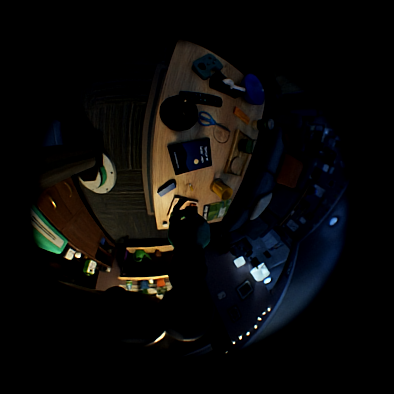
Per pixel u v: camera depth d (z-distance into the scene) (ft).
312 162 1.055
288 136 1.236
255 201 2.786
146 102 1.126
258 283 2.770
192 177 1.287
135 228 3.518
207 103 0.628
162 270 3.486
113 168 1.733
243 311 1.476
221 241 5.994
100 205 2.220
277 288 1.984
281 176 2.072
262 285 2.567
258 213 2.841
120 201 2.499
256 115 0.825
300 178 1.681
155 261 3.845
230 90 0.480
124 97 0.810
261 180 2.272
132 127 1.420
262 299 1.753
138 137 1.646
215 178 1.432
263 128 0.796
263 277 2.520
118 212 2.709
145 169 2.240
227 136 1.018
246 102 0.666
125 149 1.688
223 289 2.817
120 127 1.280
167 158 1.003
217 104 0.643
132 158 1.913
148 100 1.105
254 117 0.850
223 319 1.309
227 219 4.125
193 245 0.386
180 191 1.371
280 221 3.068
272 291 2.013
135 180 2.317
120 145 1.563
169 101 0.470
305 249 3.058
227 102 0.669
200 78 0.404
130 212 2.917
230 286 2.940
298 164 1.485
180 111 0.639
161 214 1.537
